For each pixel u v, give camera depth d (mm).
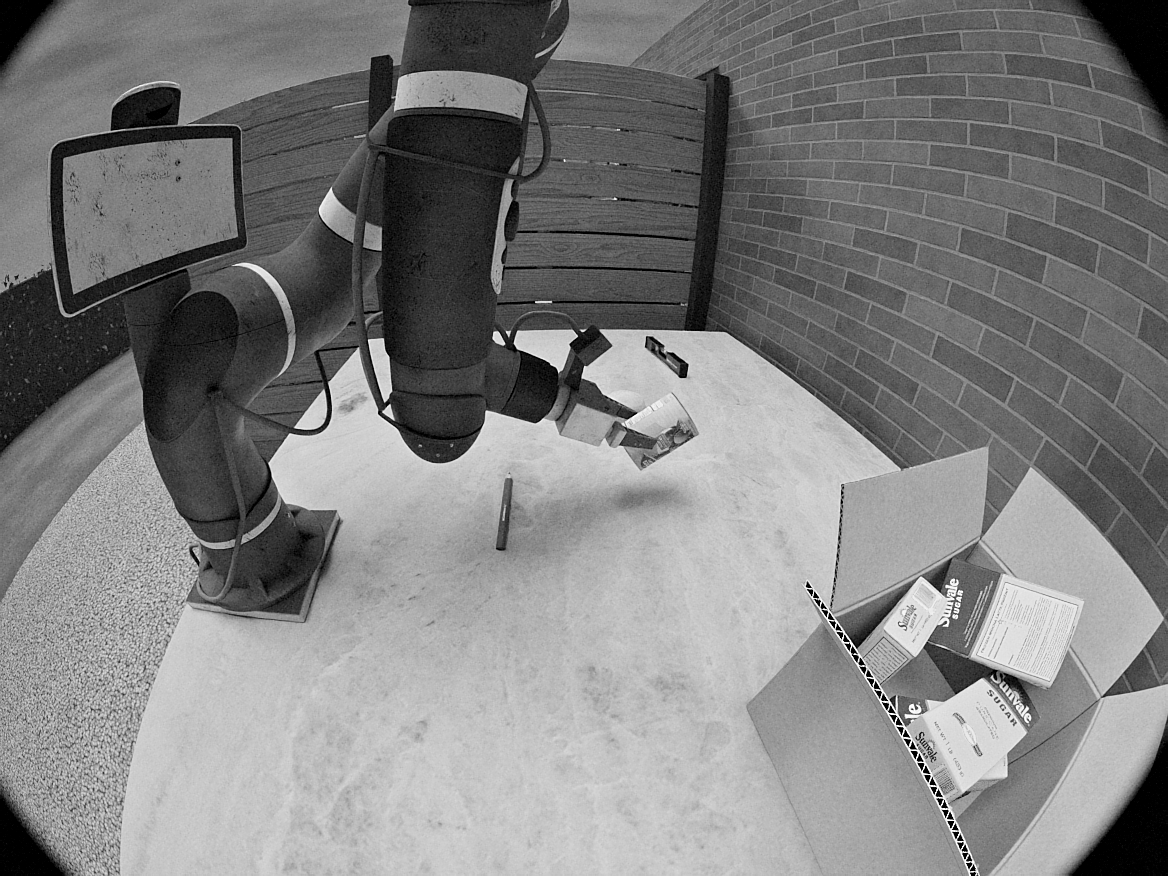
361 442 755
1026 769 110
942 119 437
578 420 505
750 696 354
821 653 248
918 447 717
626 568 521
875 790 155
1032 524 239
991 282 471
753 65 977
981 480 291
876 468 723
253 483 386
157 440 262
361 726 309
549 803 263
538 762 300
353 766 268
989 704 171
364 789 250
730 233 1418
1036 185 291
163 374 238
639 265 1609
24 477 1317
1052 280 328
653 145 1341
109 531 1225
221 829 154
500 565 519
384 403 345
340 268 394
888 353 789
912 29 361
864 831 145
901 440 769
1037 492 241
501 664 394
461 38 156
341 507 592
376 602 449
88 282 166
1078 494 310
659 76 1177
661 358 1163
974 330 537
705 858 205
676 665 395
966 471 282
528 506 622
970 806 142
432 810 245
